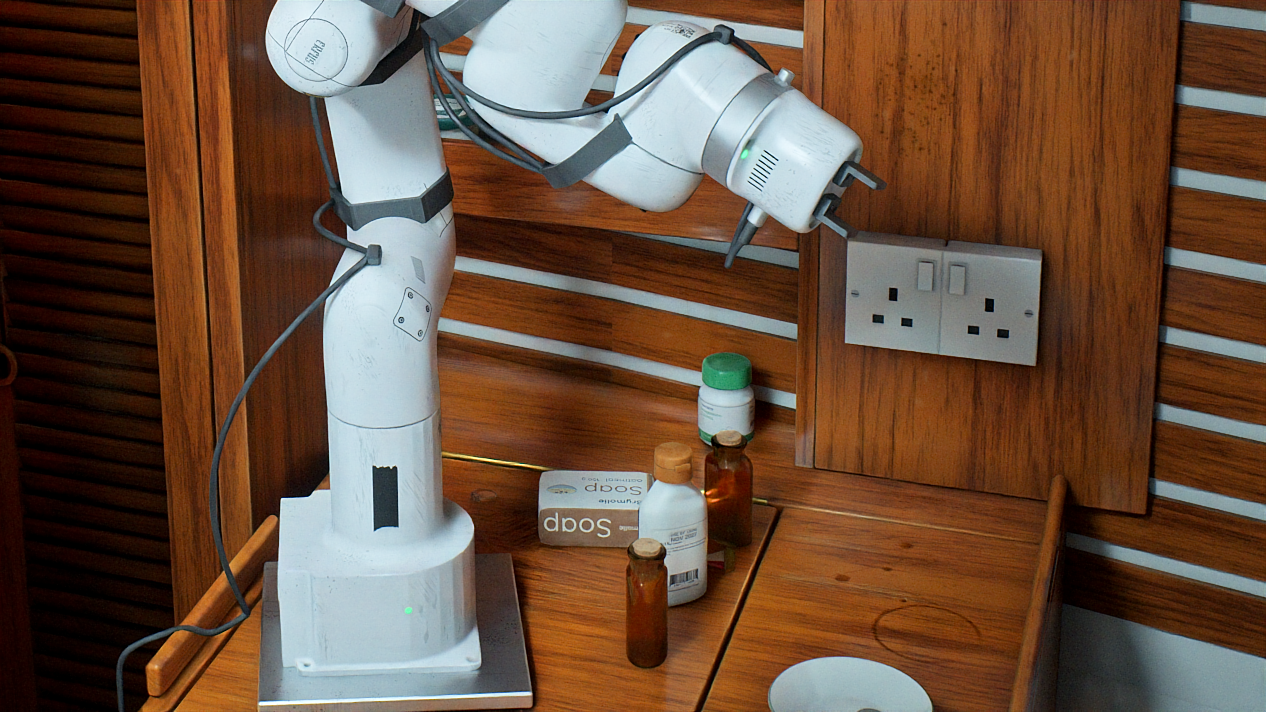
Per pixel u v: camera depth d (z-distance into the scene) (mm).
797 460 1906
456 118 1591
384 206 1662
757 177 1468
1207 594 1808
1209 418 1778
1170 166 1745
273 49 1533
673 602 1703
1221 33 1693
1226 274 1742
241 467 1815
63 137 1795
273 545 1791
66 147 1801
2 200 1843
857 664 1587
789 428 1972
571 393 2051
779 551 1778
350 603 1601
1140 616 1844
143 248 1796
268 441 1847
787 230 1854
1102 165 1747
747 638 1664
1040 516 1815
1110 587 1853
